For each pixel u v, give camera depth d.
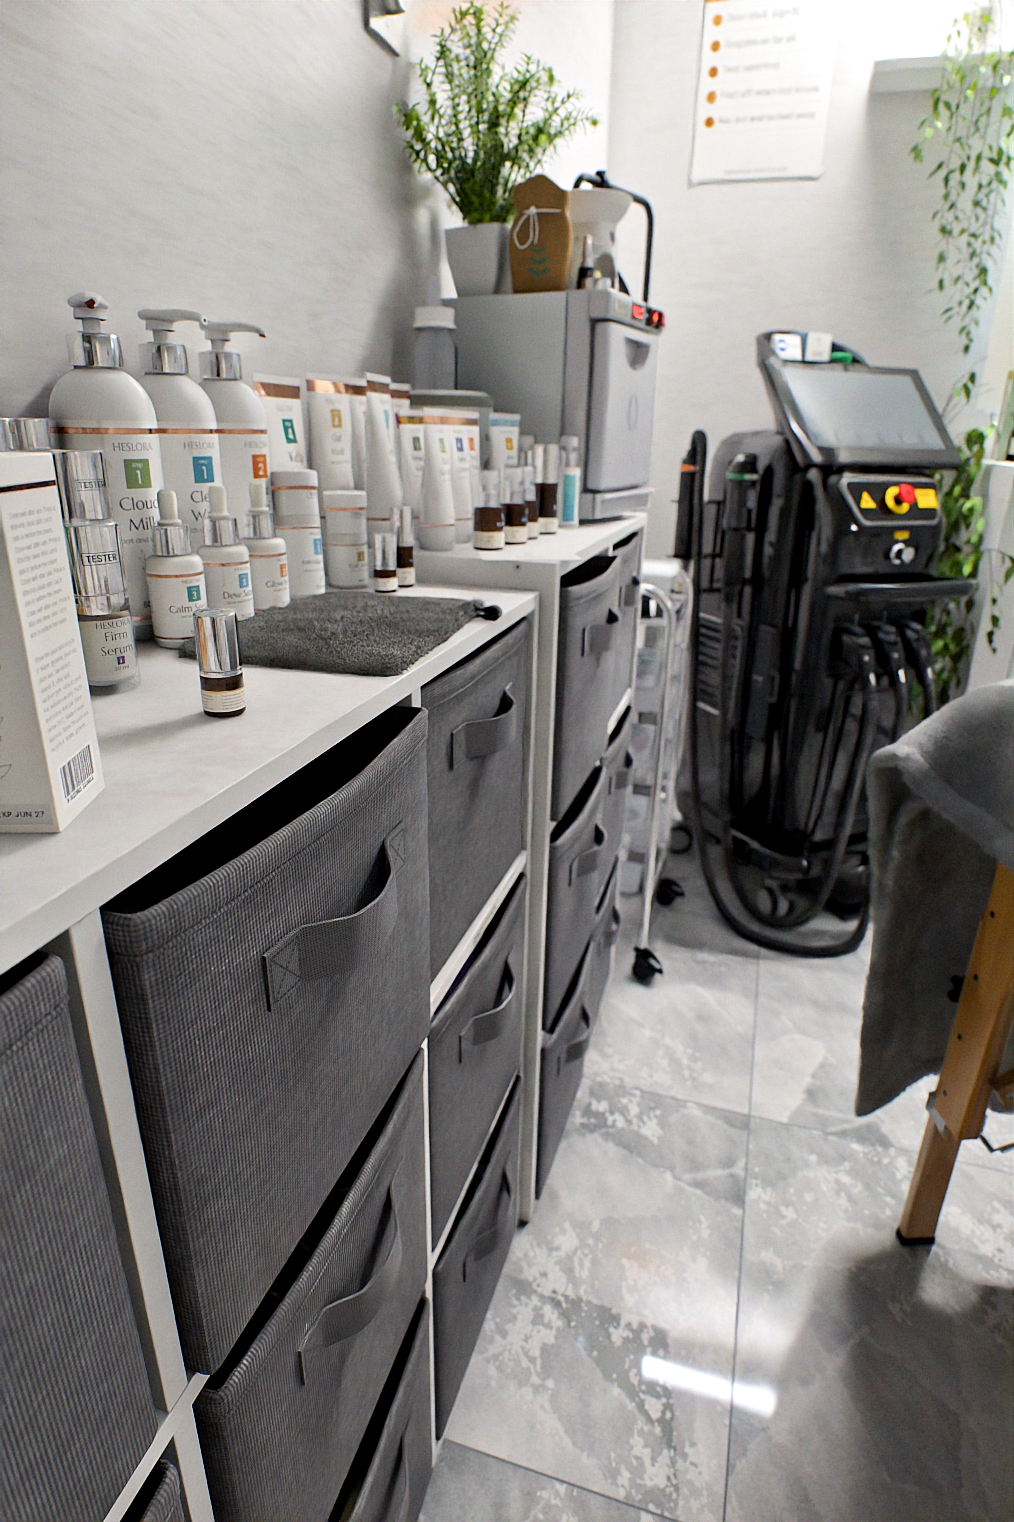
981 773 0.867
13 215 0.557
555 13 1.572
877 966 1.040
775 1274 1.111
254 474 0.729
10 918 0.277
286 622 0.656
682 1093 1.418
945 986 1.138
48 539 0.325
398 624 0.659
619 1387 0.974
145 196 0.666
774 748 1.884
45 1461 0.316
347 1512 0.765
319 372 0.947
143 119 0.654
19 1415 0.299
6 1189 0.281
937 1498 0.872
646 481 1.320
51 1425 0.317
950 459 1.745
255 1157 0.417
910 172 1.919
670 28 1.959
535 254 1.121
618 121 2.054
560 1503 0.864
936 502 1.713
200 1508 0.438
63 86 0.580
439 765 0.662
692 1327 1.042
